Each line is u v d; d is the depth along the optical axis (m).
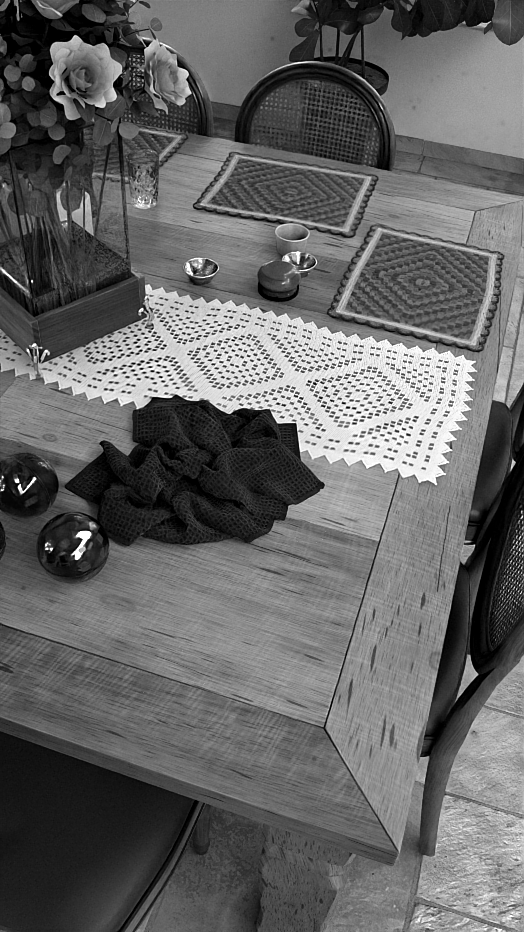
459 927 1.612
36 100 1.174
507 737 1.899
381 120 2.156
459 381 1.544
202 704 1.070
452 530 1.294
